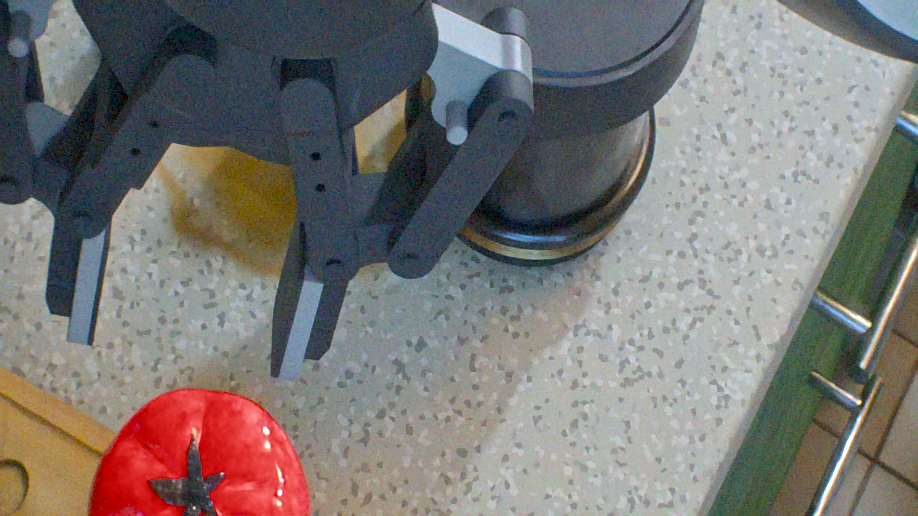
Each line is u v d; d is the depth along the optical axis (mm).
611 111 633
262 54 475
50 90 723
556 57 623
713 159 733
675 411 687
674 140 735
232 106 485
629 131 673
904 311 1793
